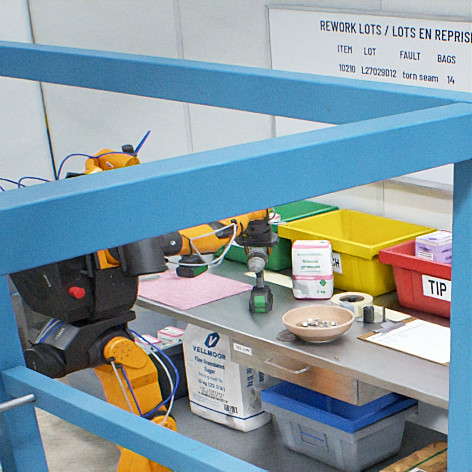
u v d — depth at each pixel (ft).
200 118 13.279
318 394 12.405
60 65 4.416
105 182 2.260
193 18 12.594
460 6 10.194
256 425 12.613
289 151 2.572
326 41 11.370
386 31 10.810
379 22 10.816
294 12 11.477
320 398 12.447
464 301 3.508
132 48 13.536
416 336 10.258
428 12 10.457
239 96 3.814
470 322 3.531
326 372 10.036
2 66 4.695
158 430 5.322
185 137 13.618
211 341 12.221
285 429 11.981
